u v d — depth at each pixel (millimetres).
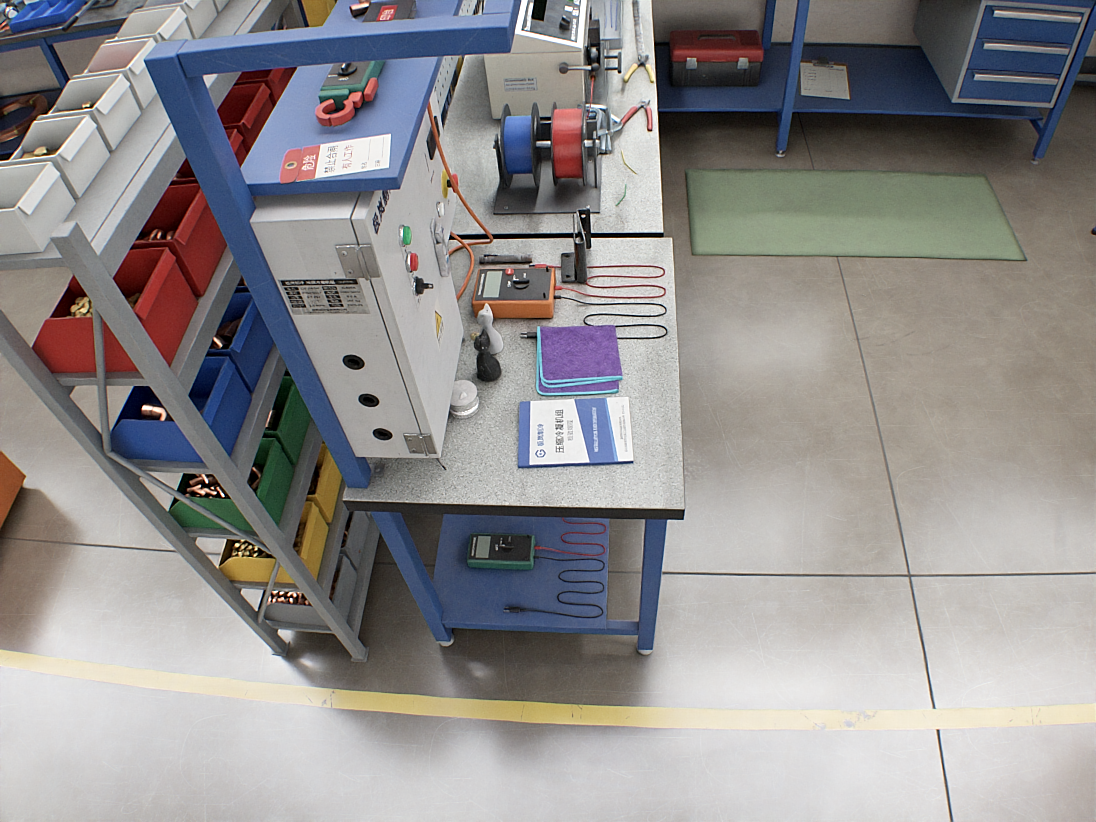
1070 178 3091
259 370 1496
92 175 1077
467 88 2282
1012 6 2645
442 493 1407
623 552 2186
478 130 2132
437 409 1321
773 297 2758
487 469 1433
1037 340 2548
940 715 1827
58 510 2407
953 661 1908
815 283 2787
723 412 2461
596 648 2019
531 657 2016
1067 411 2357
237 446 1399
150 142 1126
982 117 3399
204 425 1242
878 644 1958
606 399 1504
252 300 1453
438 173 1538
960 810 1683
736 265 2873
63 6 3055
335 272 1010
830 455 2331
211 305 1266
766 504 2245
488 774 1837
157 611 2163
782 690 1909
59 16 2940
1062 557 2053
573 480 1404
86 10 3005
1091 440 2281
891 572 2079
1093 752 1720
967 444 2314
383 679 2004
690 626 2036
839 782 1756
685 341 2658
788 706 1882
